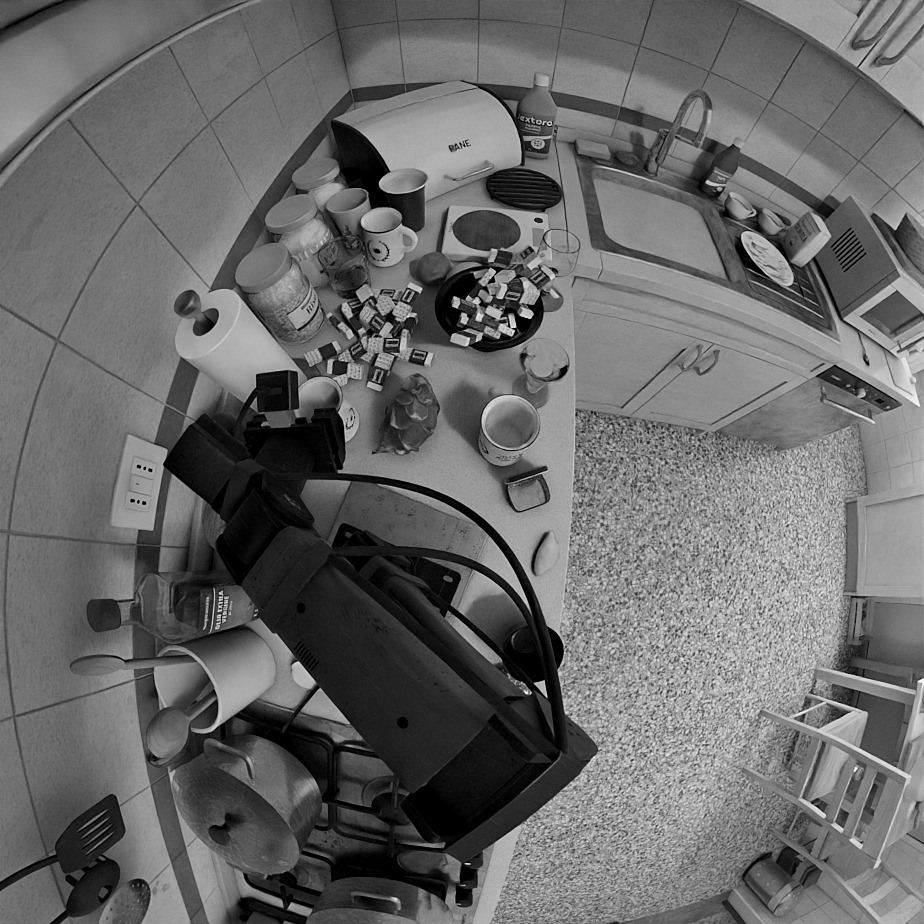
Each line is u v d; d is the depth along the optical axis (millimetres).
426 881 380
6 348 139
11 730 114
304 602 195
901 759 424
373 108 511
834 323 600
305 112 472
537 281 483
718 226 660
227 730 446
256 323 376
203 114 253
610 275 624
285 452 339
